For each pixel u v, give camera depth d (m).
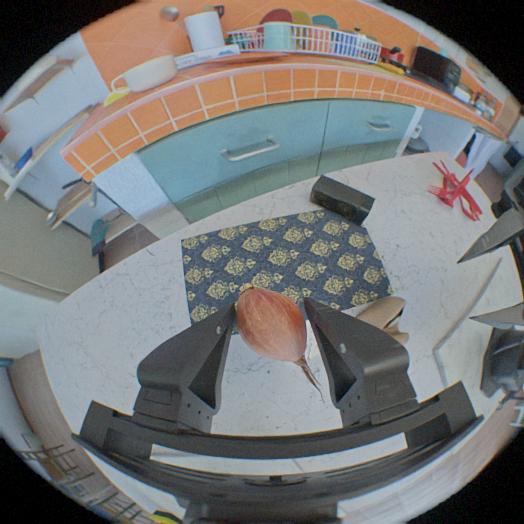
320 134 0.342
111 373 0.244
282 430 0.200
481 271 0.238
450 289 0.241
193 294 0.278
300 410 0.211
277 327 0.104
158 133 0.219
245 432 0.203
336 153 0.422
